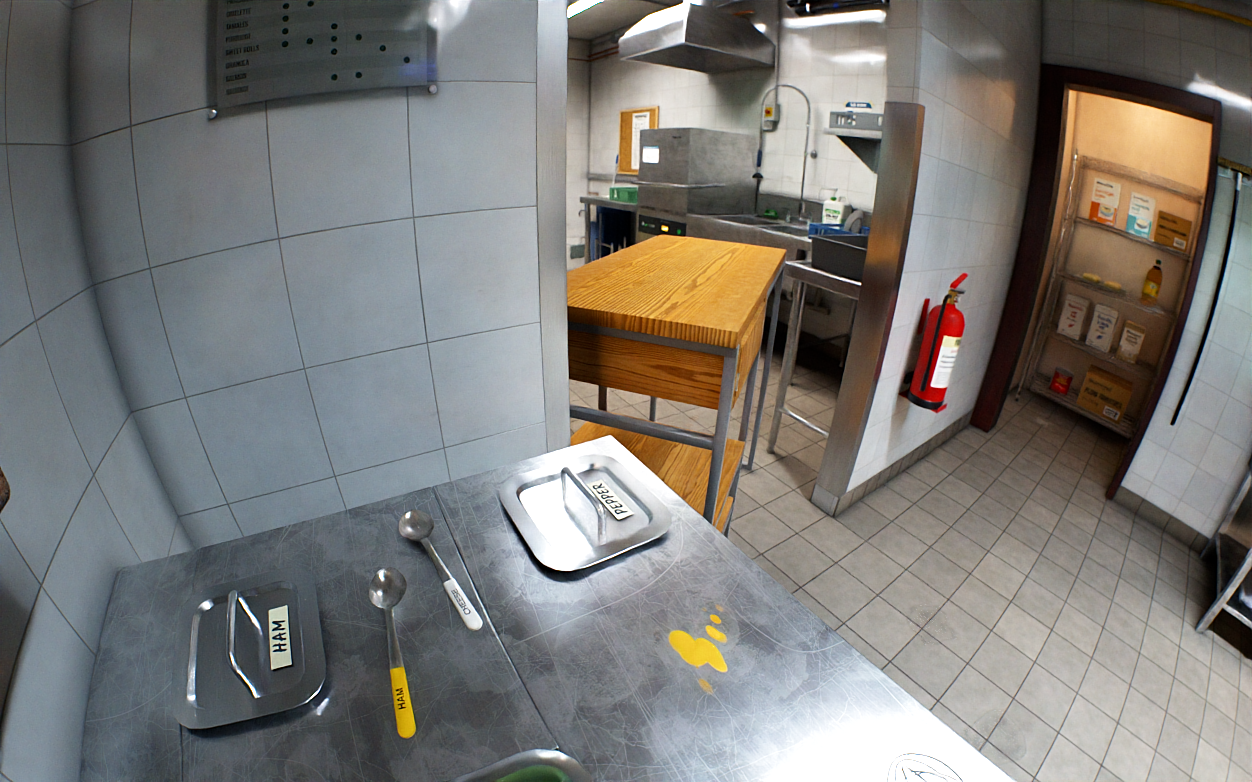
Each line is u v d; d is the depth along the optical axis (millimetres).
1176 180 1697
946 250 1579
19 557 207
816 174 3142
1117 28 1183
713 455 1022
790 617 421
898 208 1346
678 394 1023
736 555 498
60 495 299
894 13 1112
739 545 1740
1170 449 1507
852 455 1737
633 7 3757
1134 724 800
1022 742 902
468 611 415
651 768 295
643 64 4383
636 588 457
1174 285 1906
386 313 698
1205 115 974
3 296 228
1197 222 1632
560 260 818
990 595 1423
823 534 1782
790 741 309
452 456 859
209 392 582
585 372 1091
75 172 352
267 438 659
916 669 1205
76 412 361
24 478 242
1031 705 999
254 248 552
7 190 215
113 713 231
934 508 1892
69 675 220
